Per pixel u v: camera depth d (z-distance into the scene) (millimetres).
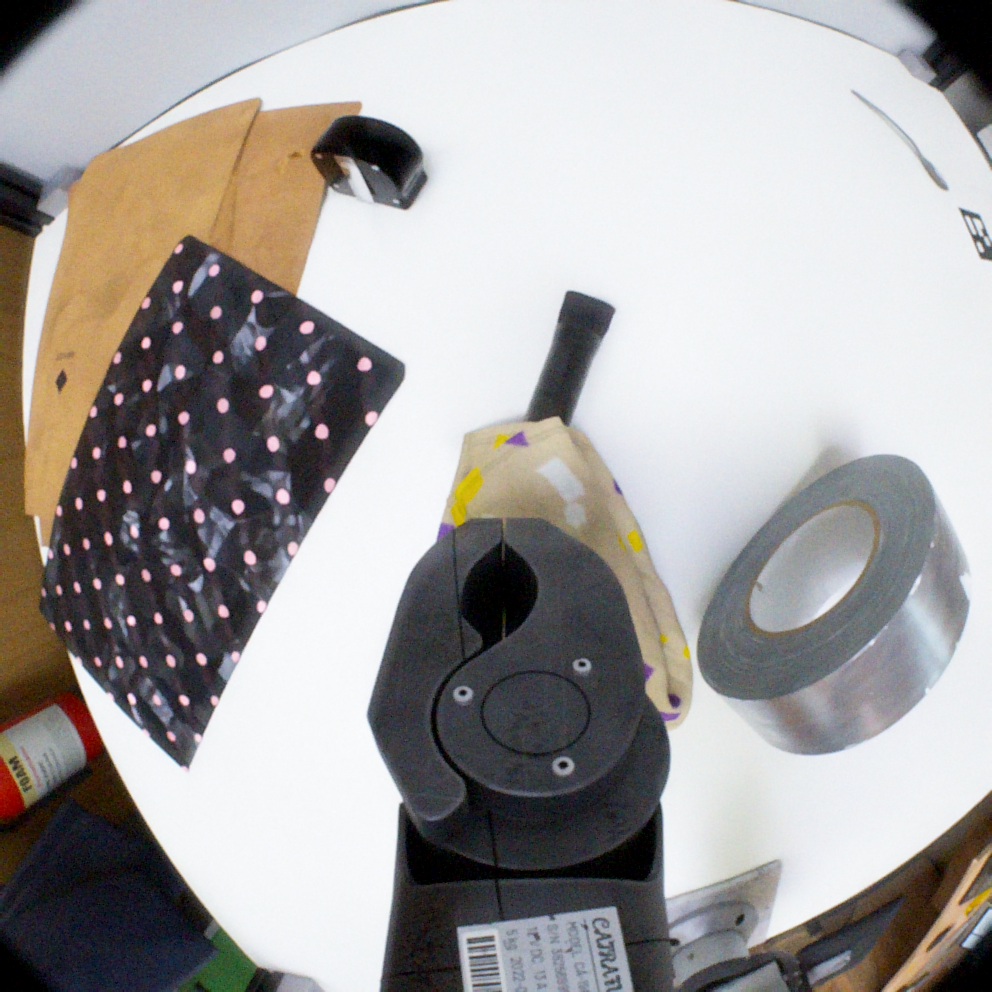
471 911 69
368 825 303
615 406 271
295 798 305
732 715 280
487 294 270
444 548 161
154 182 271
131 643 304
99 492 291
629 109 252
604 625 123
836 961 655
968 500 254
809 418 262
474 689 106
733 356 263
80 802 627
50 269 288
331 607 290
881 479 183
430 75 258
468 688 104
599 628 122
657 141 253
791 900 290
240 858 317
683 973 238
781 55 231
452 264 270
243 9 186
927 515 138
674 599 277
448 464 279
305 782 303
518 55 252
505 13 247
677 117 250
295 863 312
